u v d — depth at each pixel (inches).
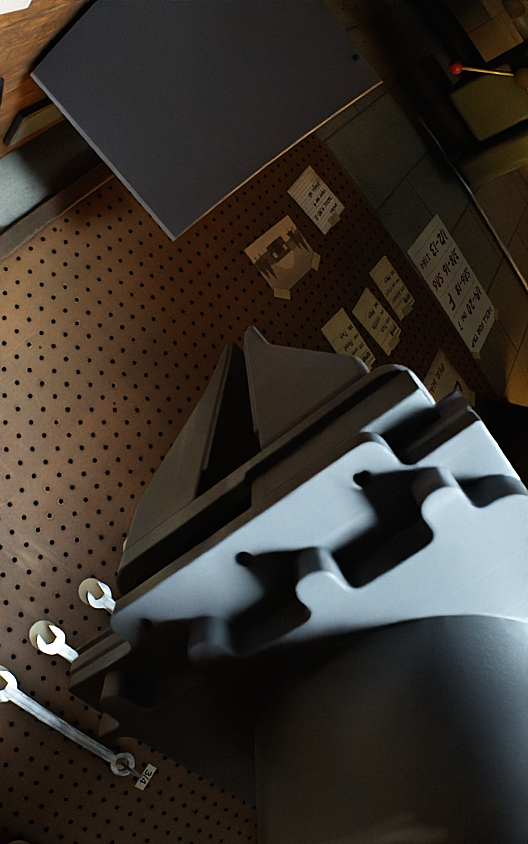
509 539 3.01
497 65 48.76
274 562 3.20
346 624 3.17
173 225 25.01
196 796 31.64
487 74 49.79
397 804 2.25
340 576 3.08
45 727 26.88
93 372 31.99
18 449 28.59
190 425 5.04
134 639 3.39
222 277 38.89
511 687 2.73
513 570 3.11
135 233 34.89
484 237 65.15
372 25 58.27
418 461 3.01
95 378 32.03
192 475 4.10
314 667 3.21
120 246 34.09
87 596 29.14
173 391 35.26
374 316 48.57
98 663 3.57
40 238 30.70
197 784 31.86
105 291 33.09
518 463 55.12
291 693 3.21
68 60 21.05
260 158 22.98
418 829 2.11
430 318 53.94
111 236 33.76
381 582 3.05
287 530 3.12
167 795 30.47
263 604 3.33
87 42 20.59
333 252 46.51
